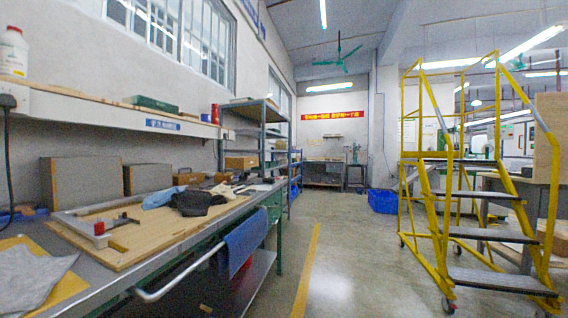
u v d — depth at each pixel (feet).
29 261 0.809
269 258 4.043
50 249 1.036
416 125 13.074
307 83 16.112
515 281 2.733
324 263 4.651
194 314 2.520
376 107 12.501
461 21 9.219
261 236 2.243
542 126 2.747
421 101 4.235
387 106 12.237
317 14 9.320
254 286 3.152
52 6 1.888
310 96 16.042
